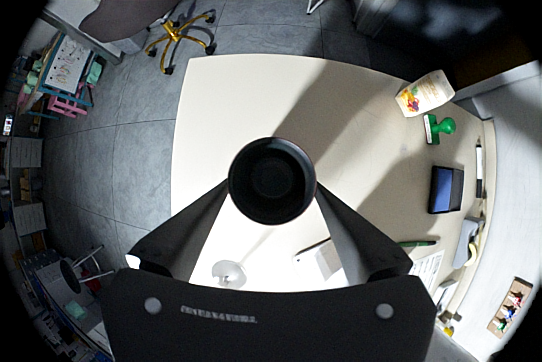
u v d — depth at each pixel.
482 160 0.243
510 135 0.146
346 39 1.009
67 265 0.561
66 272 0.524
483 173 0.244
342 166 0.241
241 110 0.238
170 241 0.069
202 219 0.098
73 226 1.049
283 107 0.238
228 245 0.244
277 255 0.245
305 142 0.240
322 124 0.239
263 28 1.003
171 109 1.022
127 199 1.042
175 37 0.861
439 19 0.476
